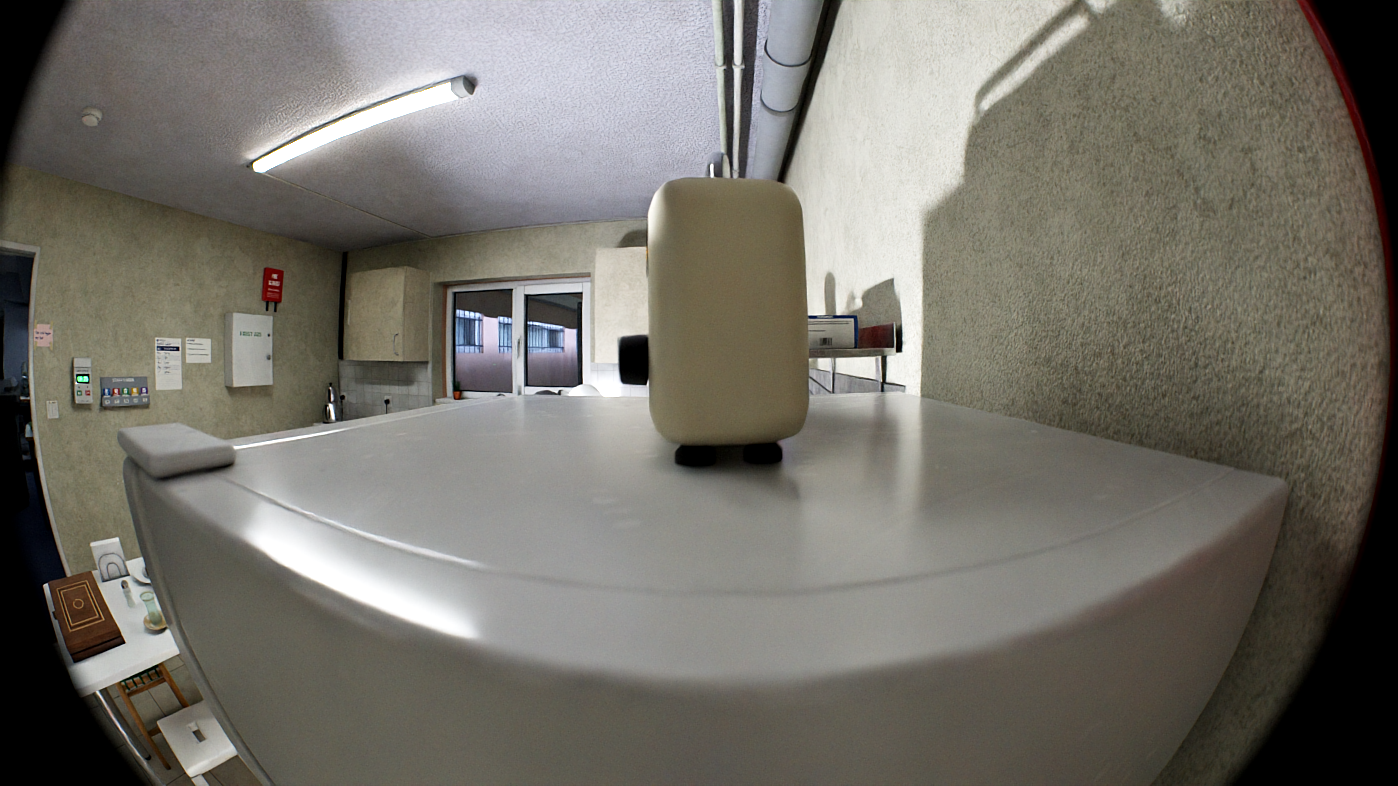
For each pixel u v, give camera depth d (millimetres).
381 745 68
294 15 587
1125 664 52
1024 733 55
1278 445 63
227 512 92
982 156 377
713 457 239
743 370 221
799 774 60
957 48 374
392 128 1305
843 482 191
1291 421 56
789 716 61
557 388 2904
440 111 1267
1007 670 57
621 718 64
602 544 131
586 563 116
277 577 73
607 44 1041
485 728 66
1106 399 219
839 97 907
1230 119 80
